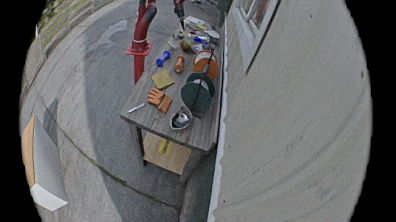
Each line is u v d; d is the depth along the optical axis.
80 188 0.952
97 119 1.518
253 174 0.360
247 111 0.540
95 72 1.907
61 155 0.972
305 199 0.139
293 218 0.146
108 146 1.408
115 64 2.138
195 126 0.877
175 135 0.806
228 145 0.655
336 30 0.074
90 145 1.302
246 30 0.776
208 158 0.962
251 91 0.536
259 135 0.399
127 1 4.588
